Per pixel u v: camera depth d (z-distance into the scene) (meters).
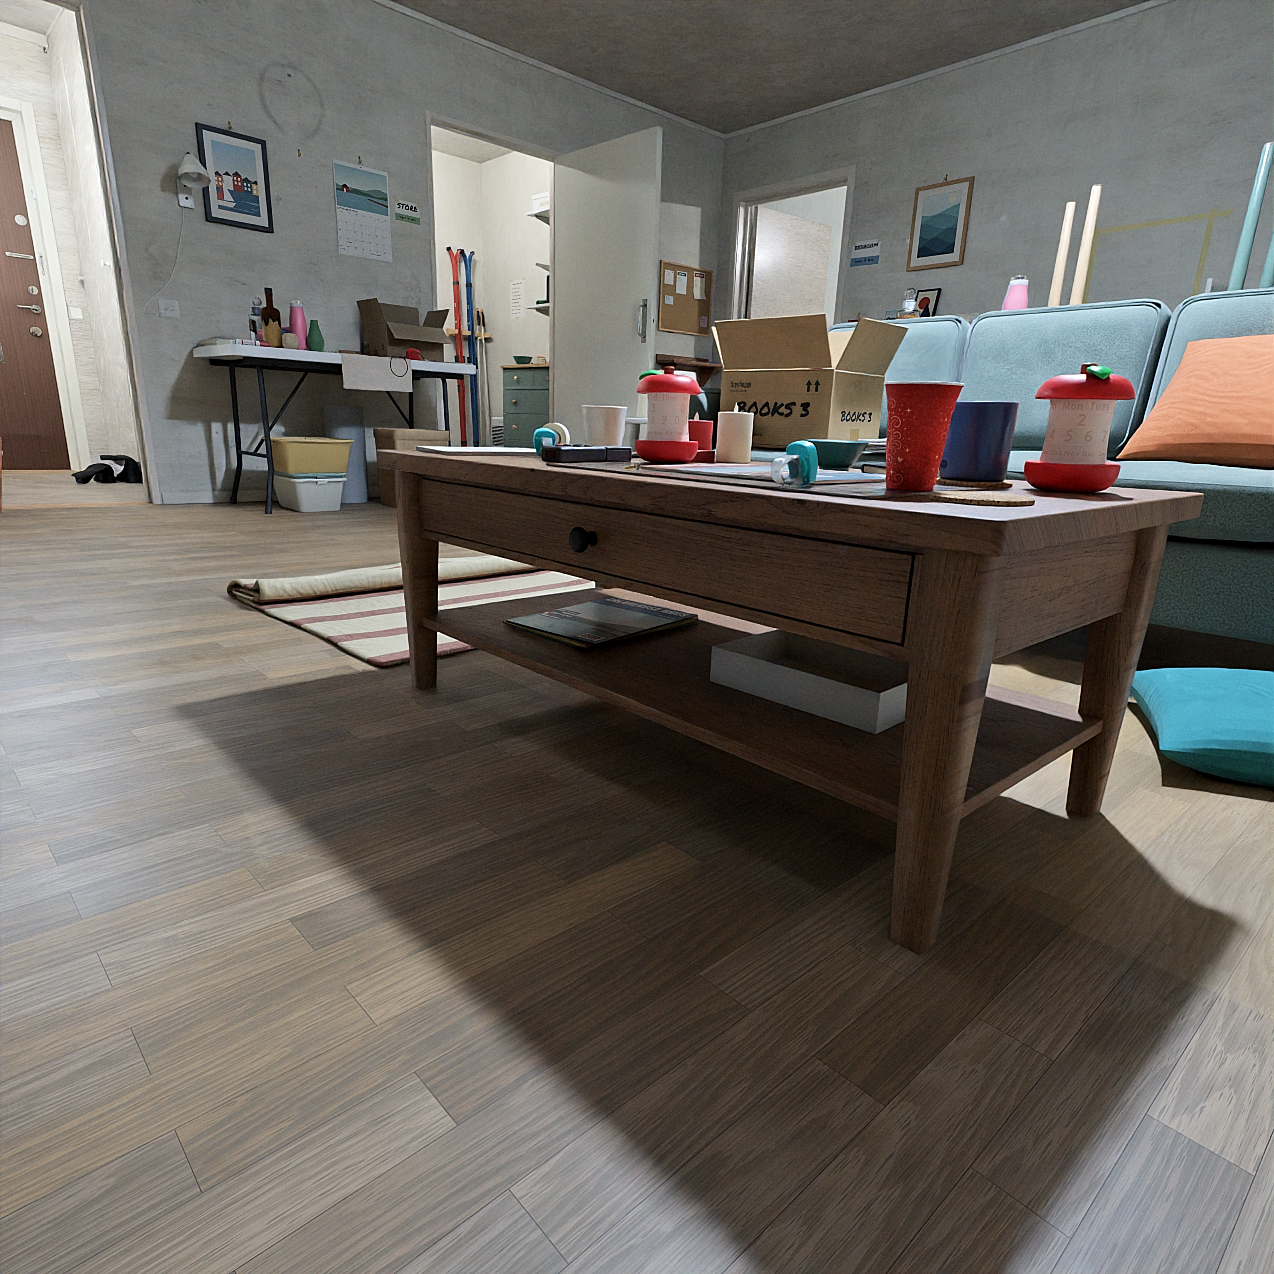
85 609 1.990
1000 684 1.657
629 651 1.291
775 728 0.987
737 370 2.484
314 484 3.940
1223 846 1.038
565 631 1.340
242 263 4.065
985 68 4.655
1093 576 0.920
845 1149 0.585
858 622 0.794
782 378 2.298
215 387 4.096
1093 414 0.919
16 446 5.314
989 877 0.942
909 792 0.771
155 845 0.950
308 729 1.300
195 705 1.388
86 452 5.465
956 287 4.938
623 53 4.743
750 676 1.104
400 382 4.075
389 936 0.798
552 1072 0.641
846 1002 0.730
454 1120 0.596
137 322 3.828
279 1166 0.559
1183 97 4.034
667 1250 0.511
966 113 4.760
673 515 0.960
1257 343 1.803
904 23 4.310
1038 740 0.981
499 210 6.803
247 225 4.029
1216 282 3.580
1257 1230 0.545
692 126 5.761
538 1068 0.645
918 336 2.505
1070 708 1.099
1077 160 4.389
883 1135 0.597
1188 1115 0.630
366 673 1.584
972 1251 0.520
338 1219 0.524
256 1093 0.616
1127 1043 0.698
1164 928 0.861
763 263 6.212
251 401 4.219
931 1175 0.569
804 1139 0.591
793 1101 0.623
